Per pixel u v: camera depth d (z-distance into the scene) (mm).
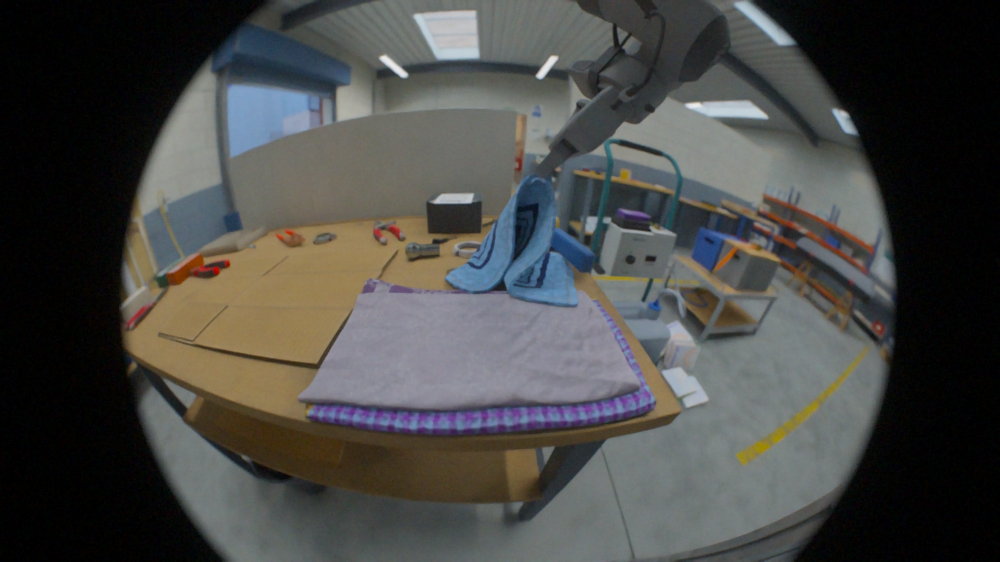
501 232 332
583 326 248
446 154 576
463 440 158
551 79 5384
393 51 3368
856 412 596
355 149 530
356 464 381
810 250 2153
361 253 401
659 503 641
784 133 3017
